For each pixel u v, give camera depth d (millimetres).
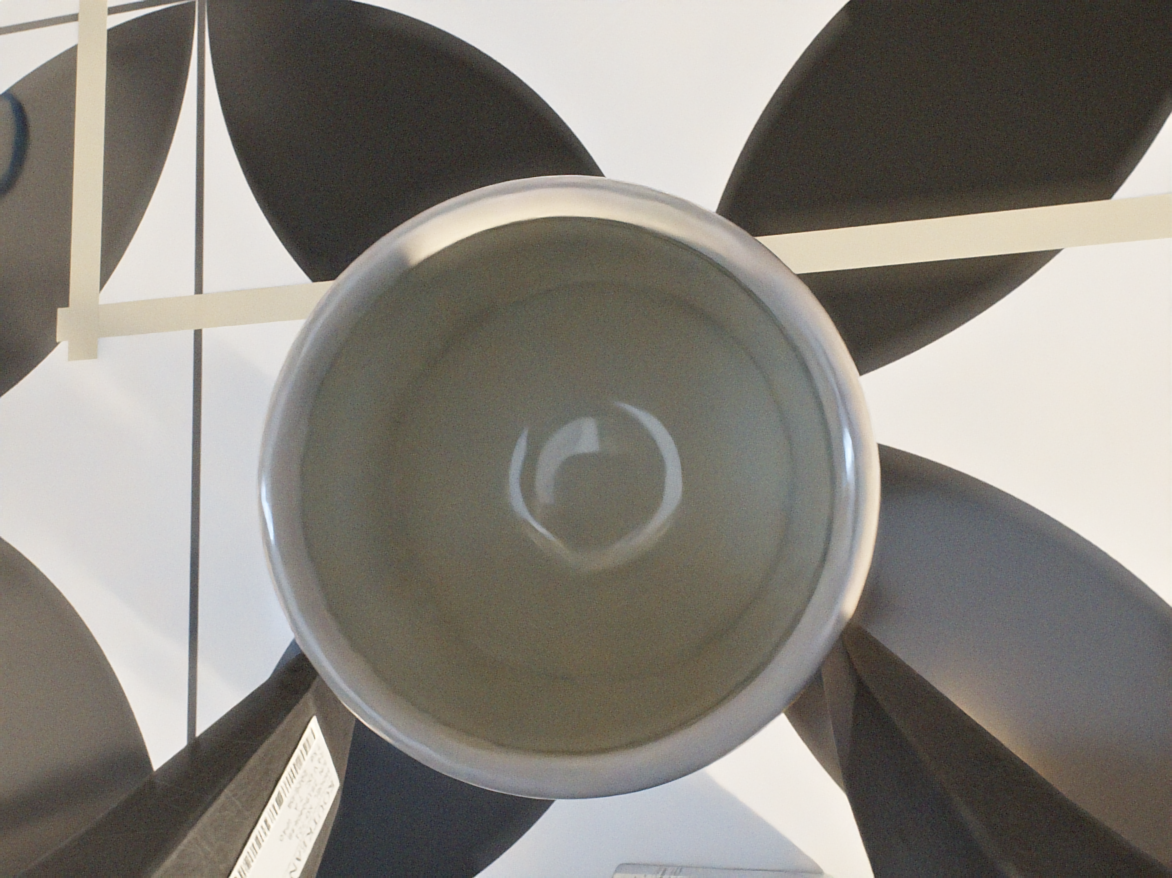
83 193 485
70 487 468
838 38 401
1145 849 341
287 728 95
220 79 473
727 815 376
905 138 389
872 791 96
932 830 82
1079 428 361
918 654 366
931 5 393
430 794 406
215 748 90
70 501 467
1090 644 352
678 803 381
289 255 453
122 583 454
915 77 391
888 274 385
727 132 408
